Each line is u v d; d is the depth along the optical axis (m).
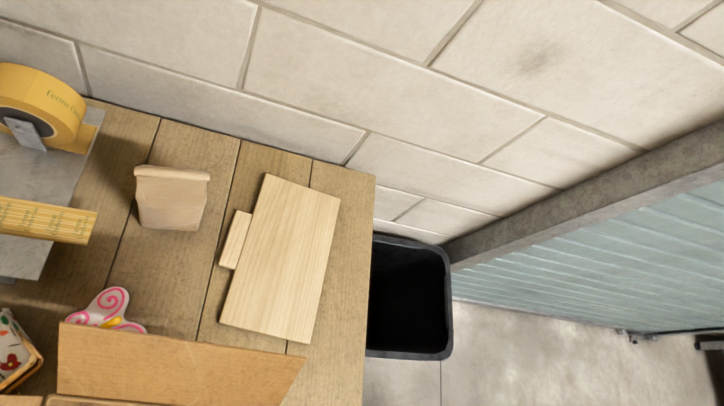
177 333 0.613
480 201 1.030
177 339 0.354
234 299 0.651
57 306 0.569
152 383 0.386
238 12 0.556
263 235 0.707
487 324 1.846
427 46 0.585
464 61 0.603
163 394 0.398
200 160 0.724
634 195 0.777
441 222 1.174
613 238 1.032
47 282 0.574
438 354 1.127
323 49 0.605
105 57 0.657
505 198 1.004
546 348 1.925
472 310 1.842
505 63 0.601
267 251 0.699
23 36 0.629
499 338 1.844
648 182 0.758
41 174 0.564
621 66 0.589
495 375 1.767
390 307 1.486
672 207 0.846
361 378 0.695
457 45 0.577
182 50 0.629
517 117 0.715
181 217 0.600
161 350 0.358
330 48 0.602
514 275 1.395
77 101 0.541
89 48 0.643
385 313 1.507
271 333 0.654
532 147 0.795
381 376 1.573
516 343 1.869
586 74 0.609
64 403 0.438
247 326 0.644
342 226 0.786
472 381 1.714
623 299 1.578
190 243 0.667
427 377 1.644
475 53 0.588
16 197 0.543
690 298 1.488
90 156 0.656
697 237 0.978
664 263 1.165
